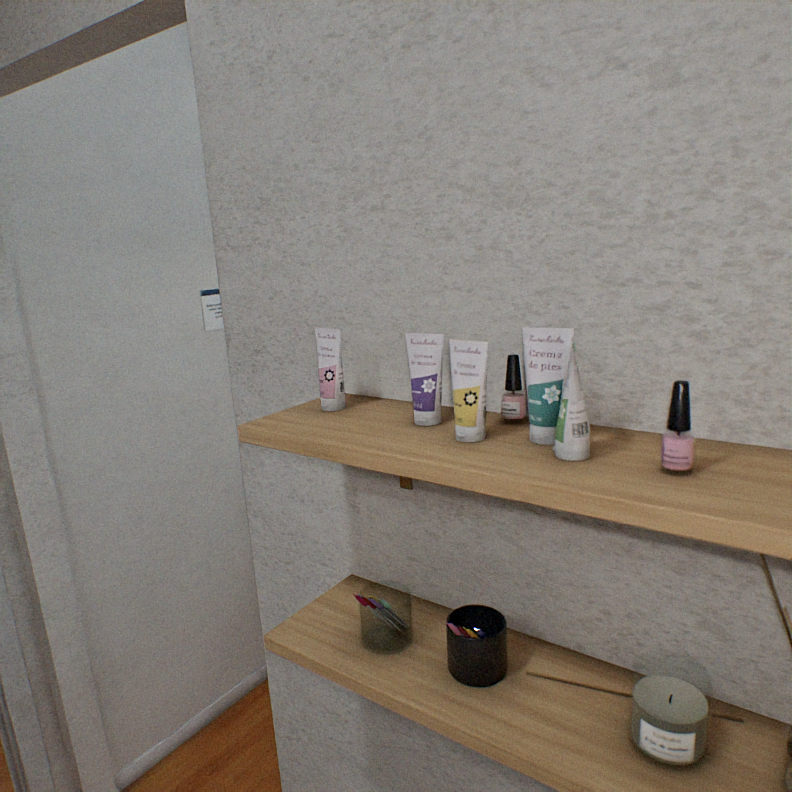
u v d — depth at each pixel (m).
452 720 0.685
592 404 0.700
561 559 0.769
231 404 2.413
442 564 0.884
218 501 2.409
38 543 1.814
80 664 1.955
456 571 0.872
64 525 1.931
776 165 0.549
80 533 1.975
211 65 0.924
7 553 1.804
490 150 0.701
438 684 0.741
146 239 2.057
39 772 1.931
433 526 0.877
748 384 0.602
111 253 1.966
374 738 1.064
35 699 1.911
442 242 0.764
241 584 2.547
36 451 1.783
